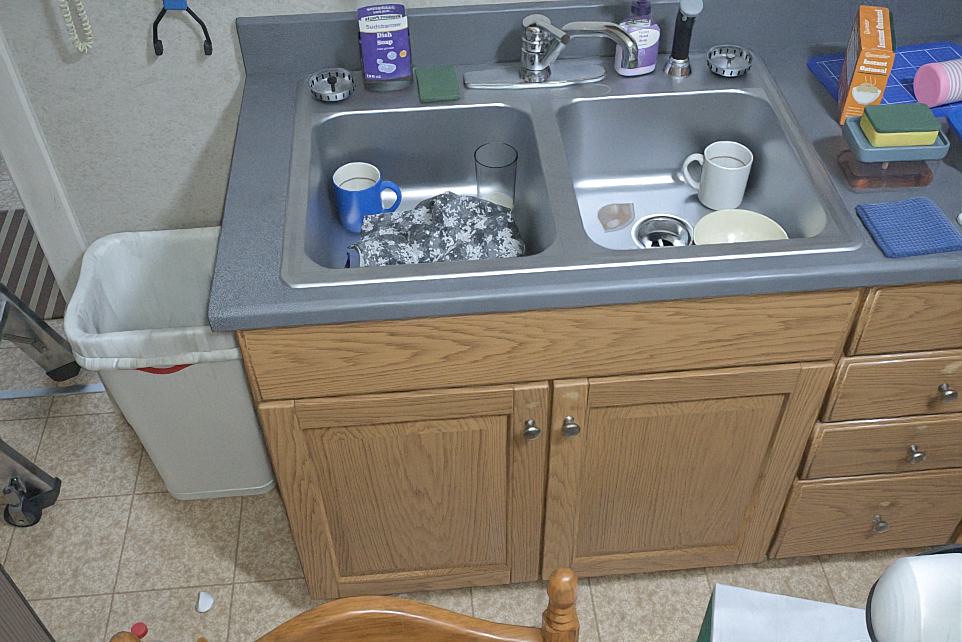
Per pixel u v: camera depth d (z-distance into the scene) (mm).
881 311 1424
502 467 1633
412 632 968
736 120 1696
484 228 1627
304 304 1306
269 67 1716
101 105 1766
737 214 1572
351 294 1316
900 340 1475
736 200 1701
